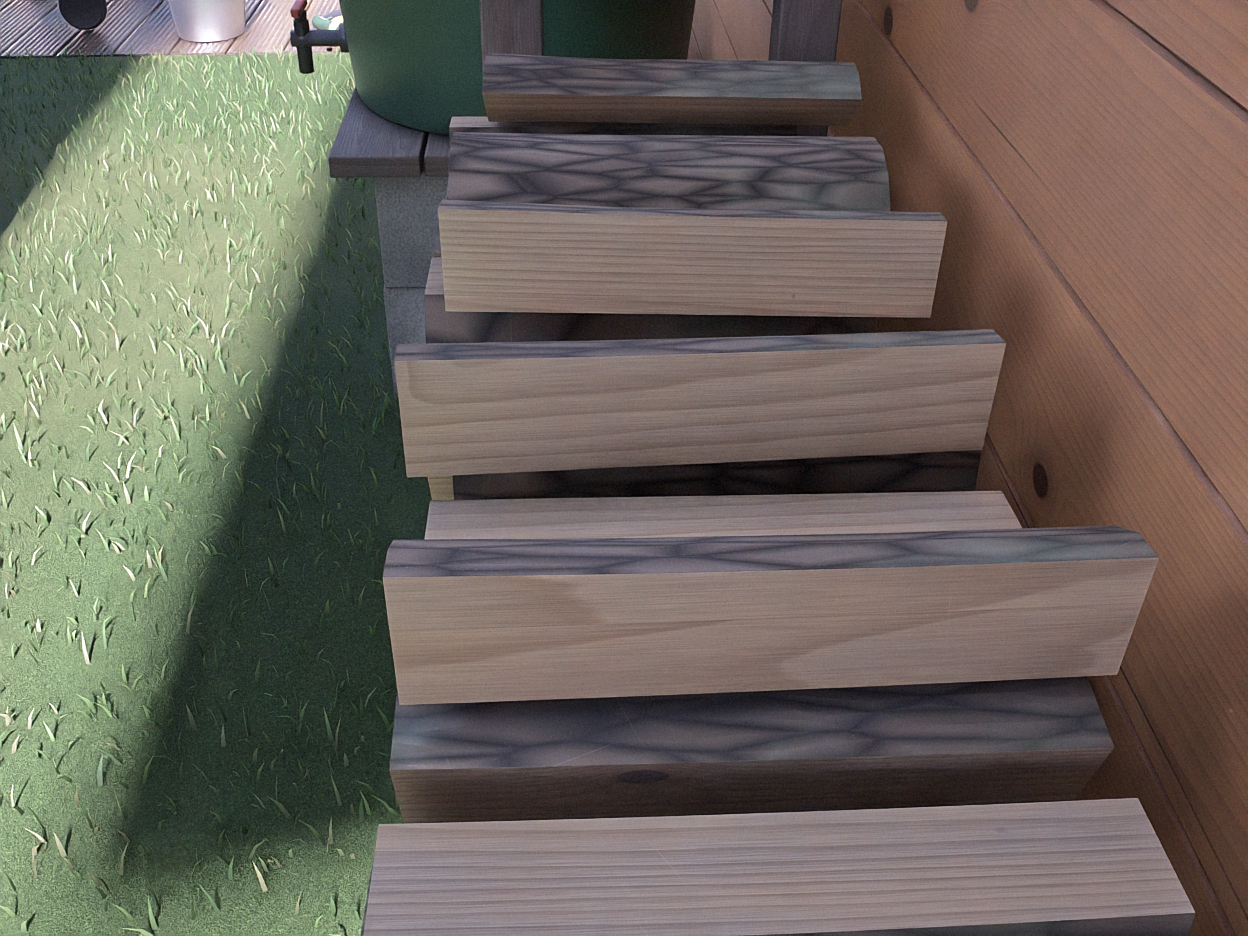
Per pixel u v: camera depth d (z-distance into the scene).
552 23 1.577
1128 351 0.736
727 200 0.929
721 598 0.527
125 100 2.910
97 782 1.286
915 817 0.530
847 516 0.697
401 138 1.687
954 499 0.714
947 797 0.602
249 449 1.754
